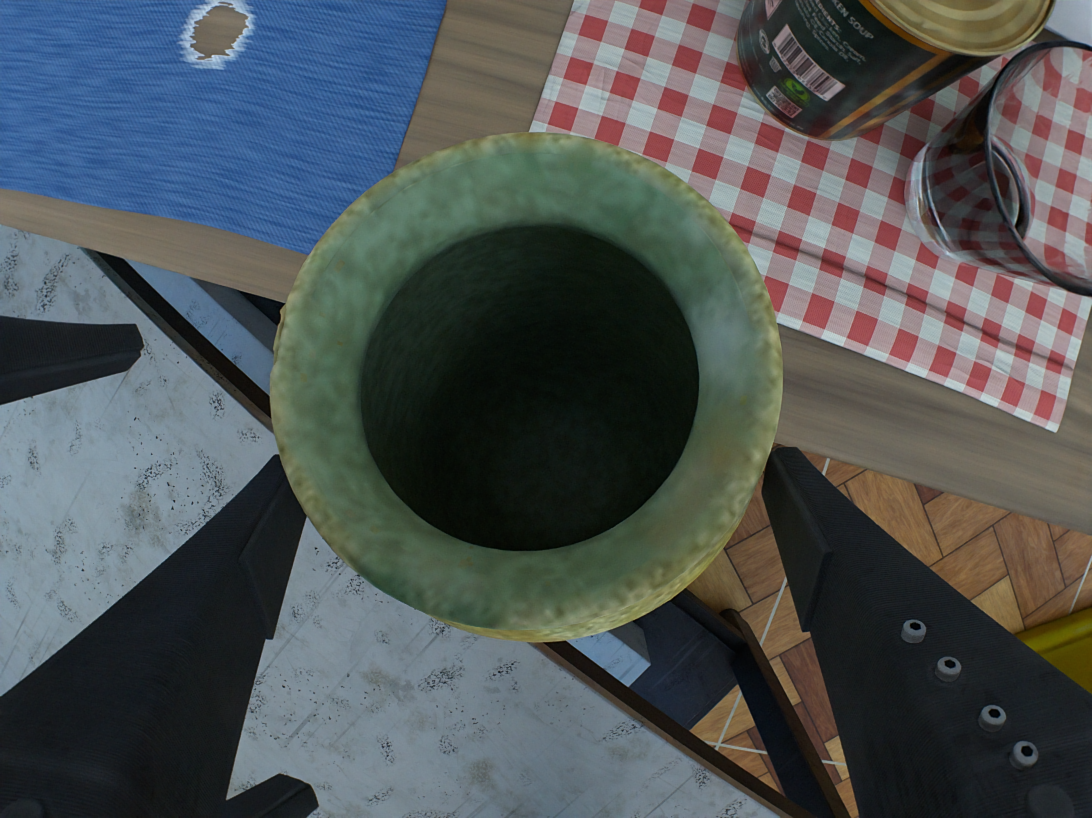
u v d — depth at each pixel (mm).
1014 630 1122
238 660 83
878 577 81
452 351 173
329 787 508
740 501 88
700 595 1114
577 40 300
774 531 108
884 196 306
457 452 208
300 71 302
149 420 472
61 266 458
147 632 71
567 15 299
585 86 302
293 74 302
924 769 59
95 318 463
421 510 169
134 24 298
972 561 1105
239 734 81
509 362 203
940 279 311
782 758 724
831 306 310
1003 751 55
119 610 74
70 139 305
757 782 550
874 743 71
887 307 310
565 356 206
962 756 56
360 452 100
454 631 488
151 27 298
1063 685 61
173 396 470
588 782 503
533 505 216
